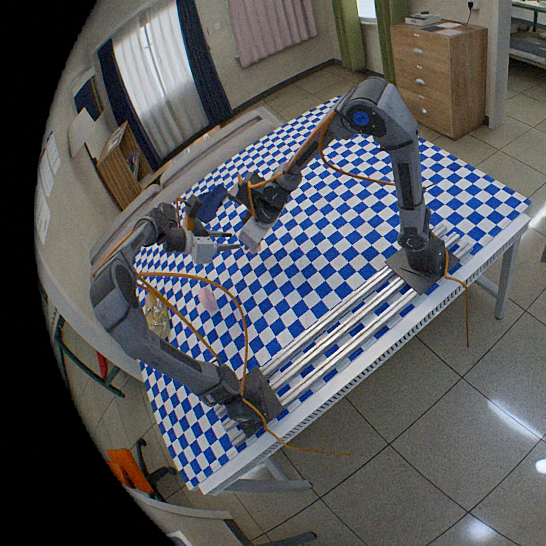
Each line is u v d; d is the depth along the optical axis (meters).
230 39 2.372
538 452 1.073
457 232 0.847
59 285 0.361
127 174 1.447
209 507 0.649
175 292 0.681
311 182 0.981
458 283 0.752
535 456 1.061
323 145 0.479
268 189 0.535
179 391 0.491
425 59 2.003
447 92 2.067
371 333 0.646
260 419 0.468
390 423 1.154
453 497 0.945
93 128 0.829
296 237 0.832
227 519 0.620
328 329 0.662
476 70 2.099
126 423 0.737
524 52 3.049
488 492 0.961
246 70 2.763
